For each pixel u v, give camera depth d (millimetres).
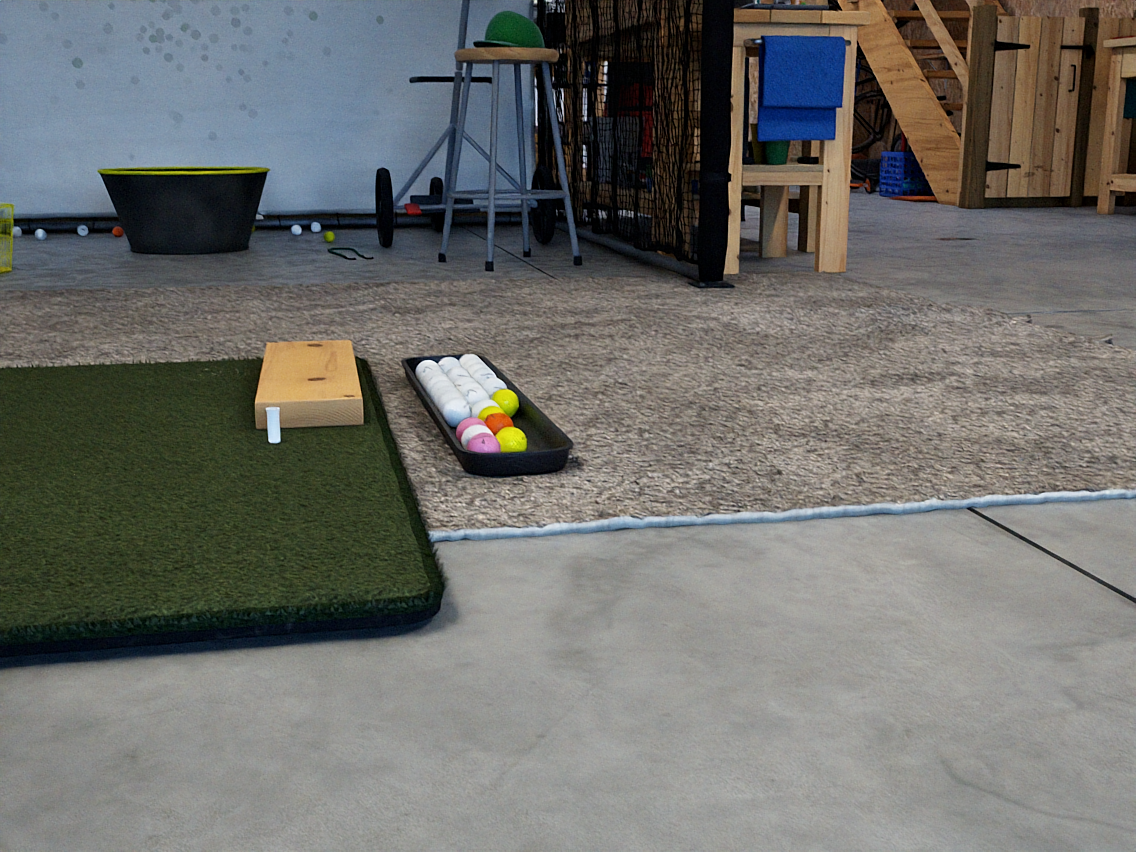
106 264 4113
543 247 4695
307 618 1073
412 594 1100
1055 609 1157
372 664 1039
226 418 1758
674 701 971
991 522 1426
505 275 3798
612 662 1042
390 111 5488
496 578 1237
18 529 1269
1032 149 6930
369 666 1035
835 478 1562
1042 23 6780
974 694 983
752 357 2382
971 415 1901
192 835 787
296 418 1694
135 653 1061
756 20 3621
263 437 1652
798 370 2257
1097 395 2042
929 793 837
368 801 827
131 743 905
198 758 884
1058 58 6843
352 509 1334
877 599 1182
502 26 3911
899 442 1736
